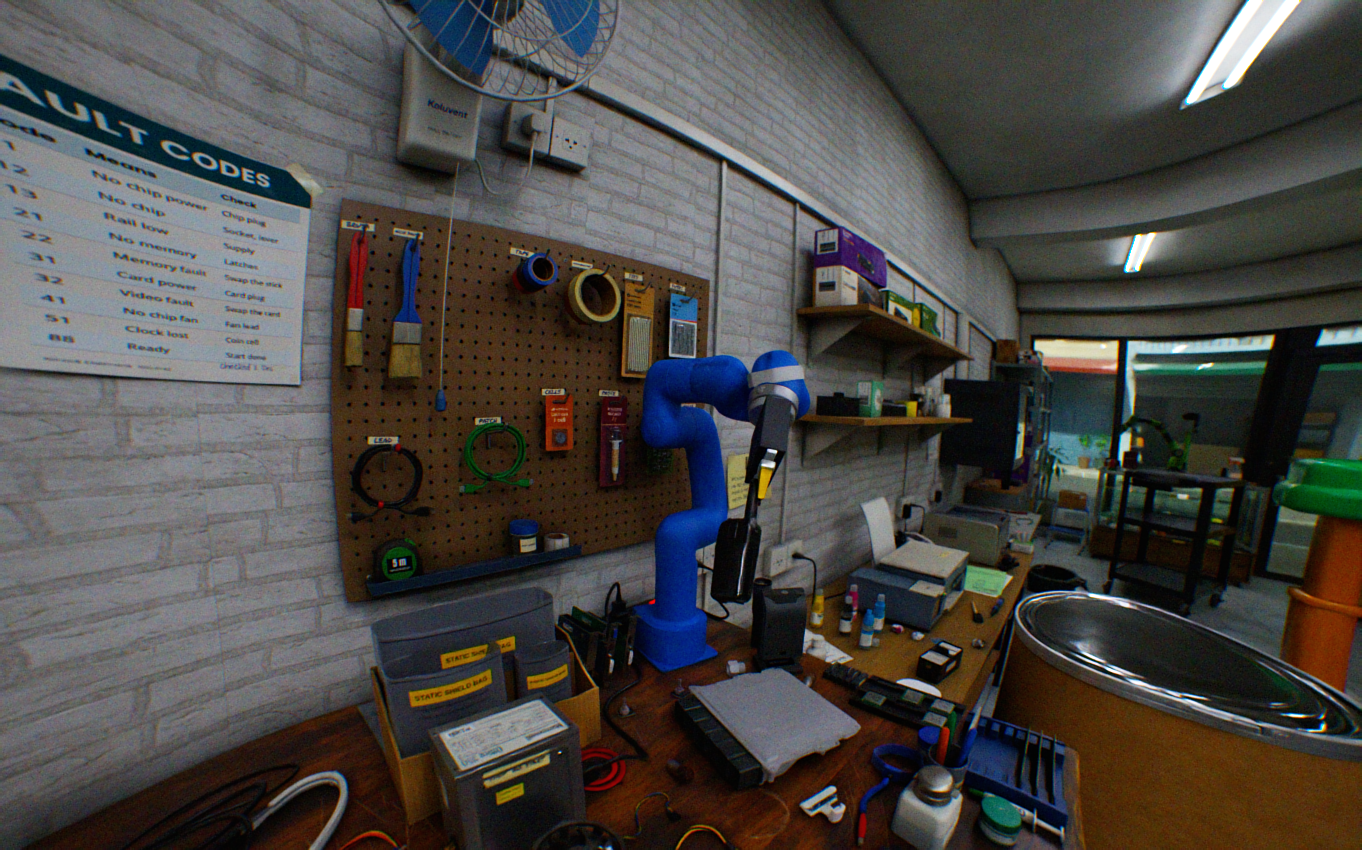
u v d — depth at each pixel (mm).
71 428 437
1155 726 770
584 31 556
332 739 558
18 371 420
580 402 907
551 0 479
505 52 694
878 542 1685
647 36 920
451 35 466
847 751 628
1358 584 1427
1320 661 1471
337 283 574
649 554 1108
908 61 1706
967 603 1560
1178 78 1708
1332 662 1460
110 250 442
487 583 821
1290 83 1807
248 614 543
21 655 442
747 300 1271
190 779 497
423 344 681
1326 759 718
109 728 480
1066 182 2492
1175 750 759
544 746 440
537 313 820
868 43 1633
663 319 1036
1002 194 2822
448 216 696
